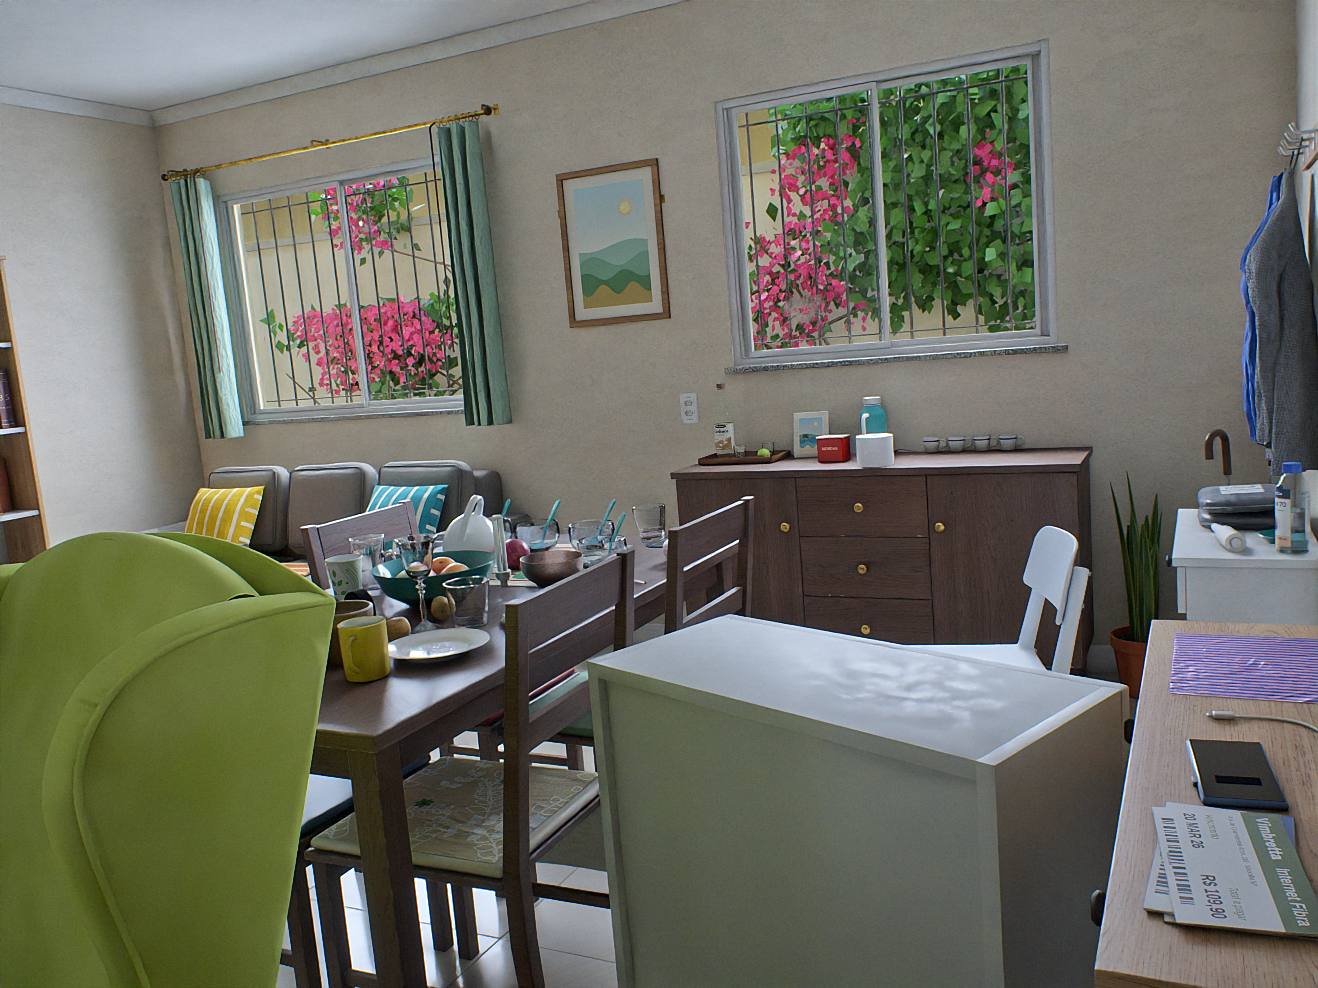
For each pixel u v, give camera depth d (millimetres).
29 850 1343
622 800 1855
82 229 5078
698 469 4008
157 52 4403
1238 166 3412
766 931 1640
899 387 3994
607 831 1871
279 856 1184
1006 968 1319
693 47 4131
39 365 4883
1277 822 993
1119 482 3715
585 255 4466
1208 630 1594
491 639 2035
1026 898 1343
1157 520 3530
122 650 1088
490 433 4831
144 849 1081
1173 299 3552
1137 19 3468
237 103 5151
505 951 2378
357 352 5112
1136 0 3461
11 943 1352
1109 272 3623
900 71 3825
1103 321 3655
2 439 4610
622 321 4429
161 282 5459
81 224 5074
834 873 1518
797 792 1546
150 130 5412
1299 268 2576
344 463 4905
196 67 4663
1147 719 1278
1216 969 796
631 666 1786
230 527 4927
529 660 1926
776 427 4231
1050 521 3433
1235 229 3443
